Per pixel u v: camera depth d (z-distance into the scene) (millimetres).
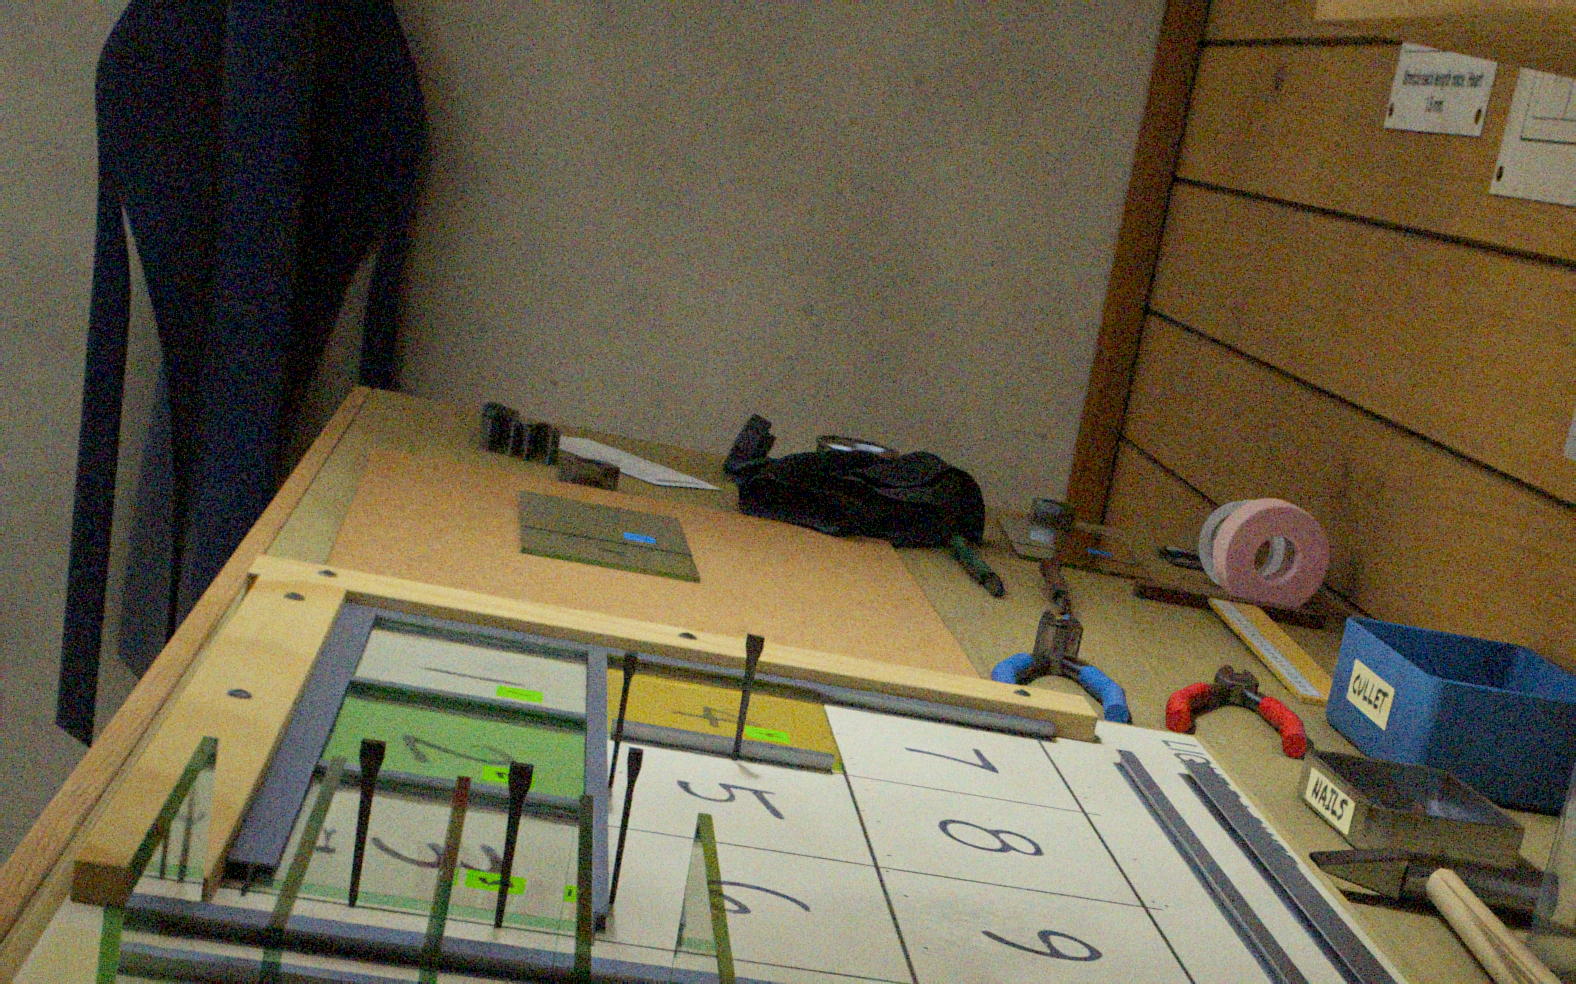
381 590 1069
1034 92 2386
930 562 1628
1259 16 2202
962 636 1411
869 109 2368
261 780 800
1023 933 834
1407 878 1036
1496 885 1042
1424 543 1601
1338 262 1870
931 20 2354
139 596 2338
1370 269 1793
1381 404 1725
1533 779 1262
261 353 2201
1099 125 2404
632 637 1084
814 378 2431
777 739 1000
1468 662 1394
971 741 1084
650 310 2391
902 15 2349
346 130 2288
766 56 2342
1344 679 1359
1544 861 1173
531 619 1076
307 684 927
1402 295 1717
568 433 1837
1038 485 2494
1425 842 1112
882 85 2364
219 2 2162
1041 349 2456
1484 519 1507
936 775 1014
